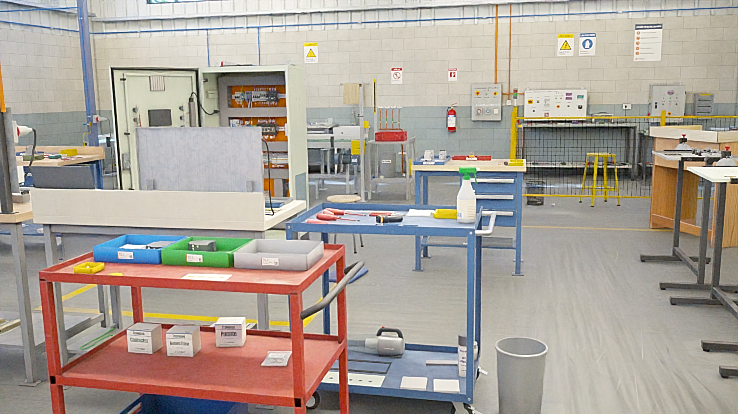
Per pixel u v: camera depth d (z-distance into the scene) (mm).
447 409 3099
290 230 2944
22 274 3349
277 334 2617
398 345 3366
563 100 11092
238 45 12519
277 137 6106
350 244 6506
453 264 5691
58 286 3332
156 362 2385
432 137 11990
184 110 5645
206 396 2113
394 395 2969
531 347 3041
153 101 5428
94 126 9561
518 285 5048
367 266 5672
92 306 4711
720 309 4427
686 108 10967
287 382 2202
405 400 3197
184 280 2060
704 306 4493
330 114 12343
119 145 5255
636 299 4667
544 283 5089
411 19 11723
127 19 12613
